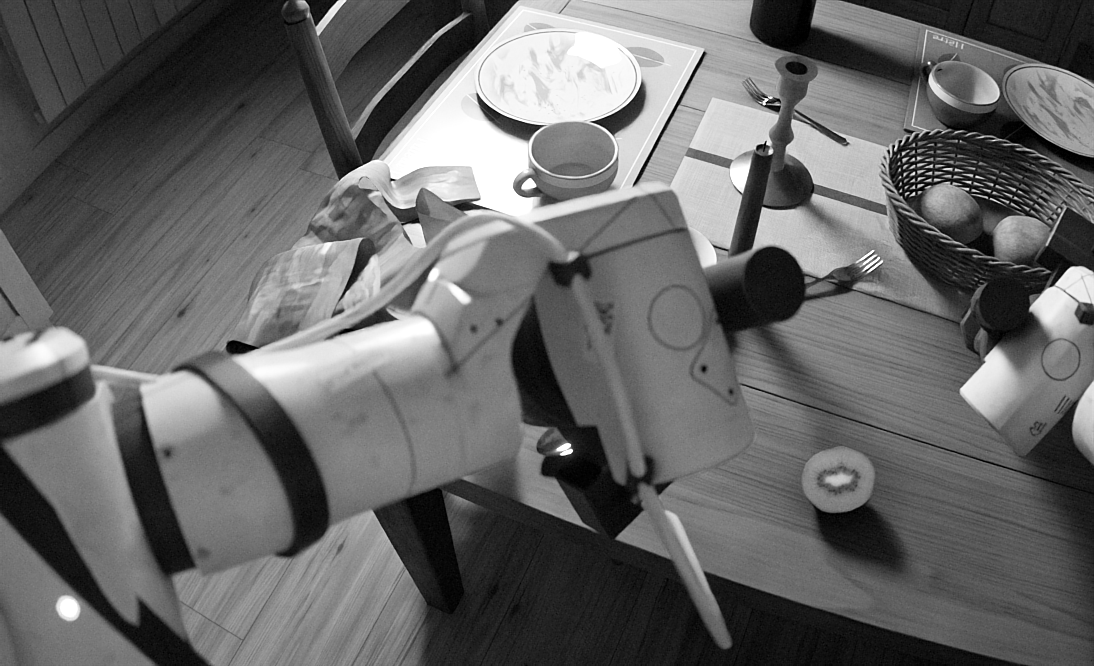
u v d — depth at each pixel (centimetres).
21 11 167.8
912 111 97.9
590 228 31.9
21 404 18.3
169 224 187.7
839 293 78.6
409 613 127.9
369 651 123.0
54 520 18.6
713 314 34.3
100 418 21.4
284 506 24.9
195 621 123.9
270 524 24.8
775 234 83.7
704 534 62.0
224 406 24.8
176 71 231.6
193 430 24.0
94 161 204.0
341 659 121.7
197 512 23.4
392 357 28.0
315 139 208.6
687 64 103.1
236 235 185.3
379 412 26.9
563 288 34.3
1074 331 45.4
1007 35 221.6
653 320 32.6
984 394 48.1
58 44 183.5
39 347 19.7
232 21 250.0
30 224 187.6
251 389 25.4
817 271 80.4
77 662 18.4
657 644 125.0
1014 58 107.8
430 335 29.2
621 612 128.8
